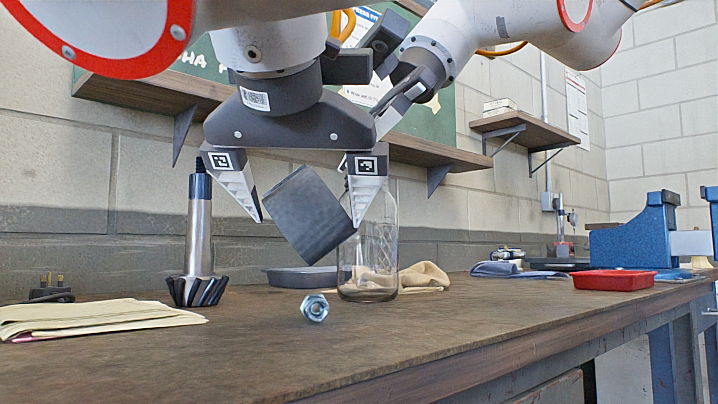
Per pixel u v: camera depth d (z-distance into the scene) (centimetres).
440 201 154.0
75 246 77.7
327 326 43.0
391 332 39.6
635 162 268.5
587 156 257.9
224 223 97.4
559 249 159.0
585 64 57.9
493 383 43.5
